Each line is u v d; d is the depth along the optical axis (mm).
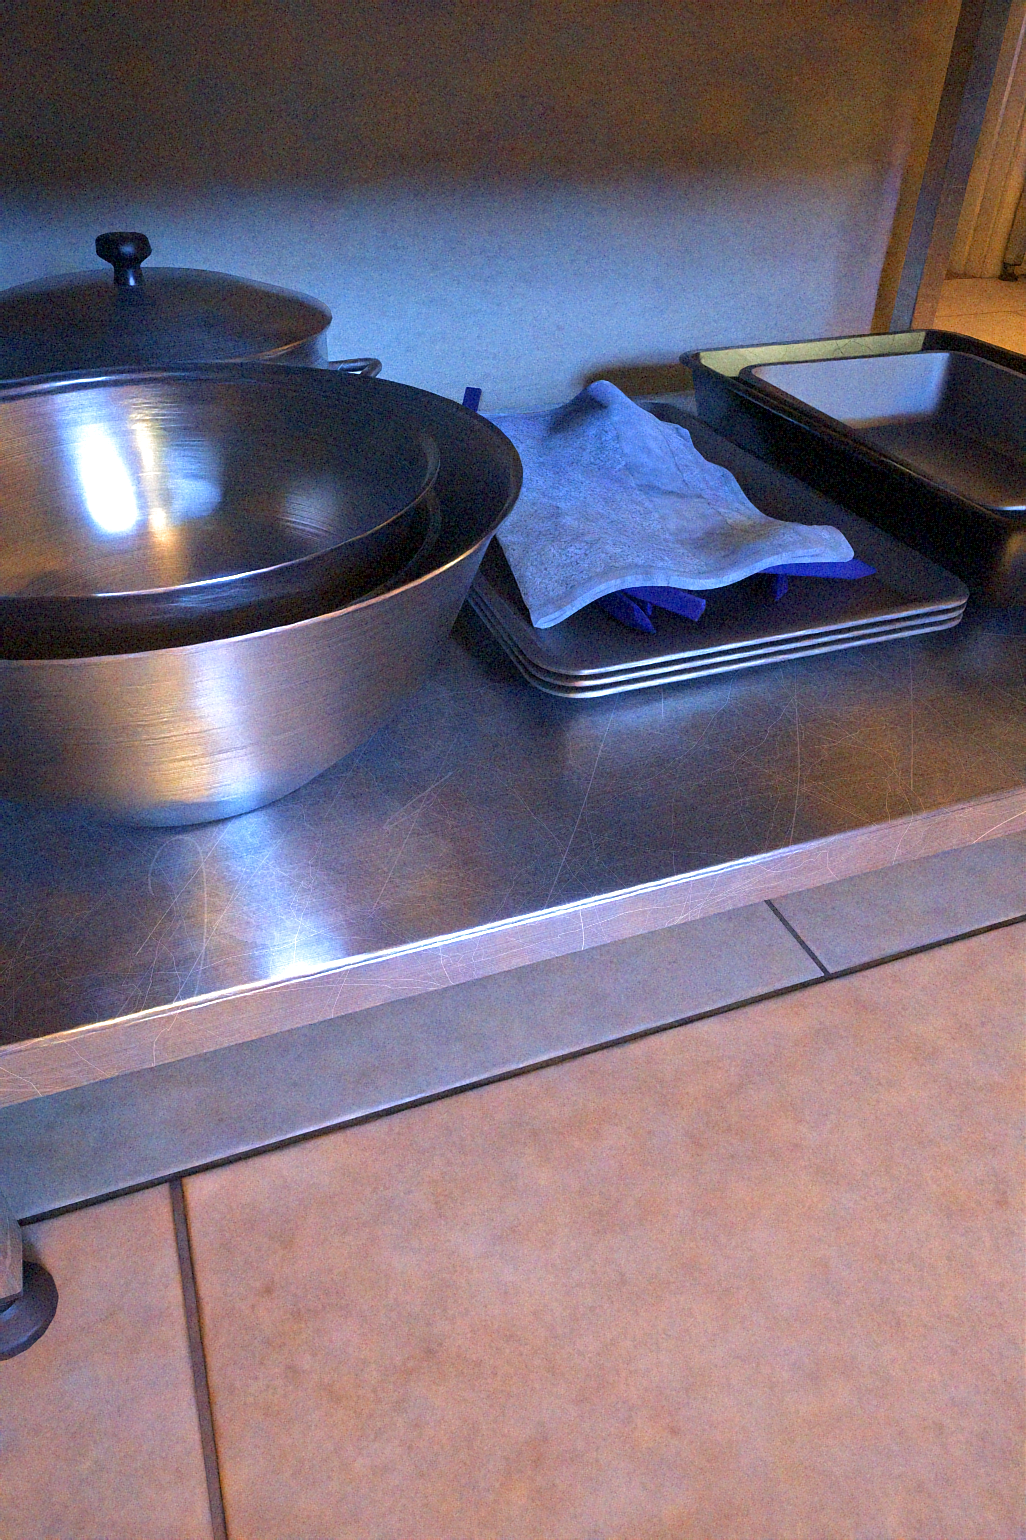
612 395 739
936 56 924
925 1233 495
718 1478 411
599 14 810
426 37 777
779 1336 455
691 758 499
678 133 882
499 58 802
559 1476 410
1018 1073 572
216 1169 516
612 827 455
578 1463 414
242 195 792
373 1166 519
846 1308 466
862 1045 586
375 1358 445
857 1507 403
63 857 432
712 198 924
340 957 390
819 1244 490
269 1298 465
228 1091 552
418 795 471
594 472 694
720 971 629
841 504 719
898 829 468
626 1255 484
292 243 823
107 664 311
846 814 466
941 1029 596
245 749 370
